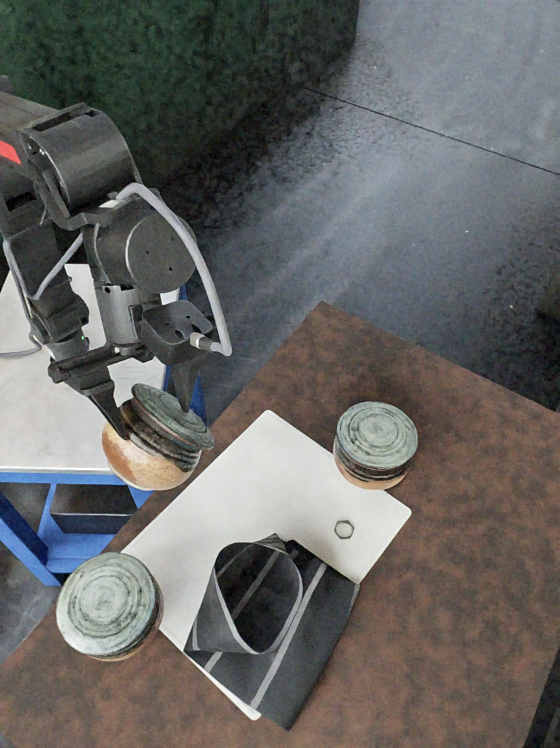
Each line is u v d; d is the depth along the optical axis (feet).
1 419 2.954
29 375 3.121
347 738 2.044
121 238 1.437
